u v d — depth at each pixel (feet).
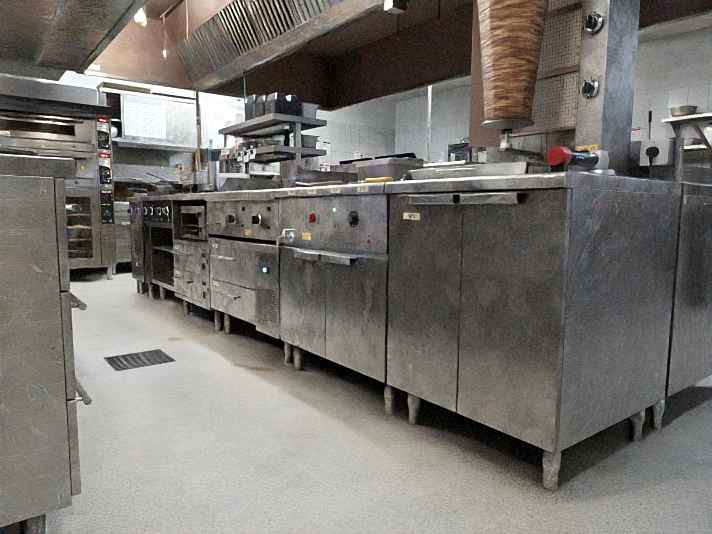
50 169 3.387
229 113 24.708
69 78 20.522
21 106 16.188
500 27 5.315
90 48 12.266
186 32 14.868
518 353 4.723
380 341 6.313
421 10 14.668
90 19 10.381
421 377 5.771
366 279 6.460
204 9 13.526
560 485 4.914
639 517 4.408
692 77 18.500
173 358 9.019
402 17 15.212
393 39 16.629
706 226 6.159
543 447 4.573
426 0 13.969
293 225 7.813
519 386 4.736
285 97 11.443
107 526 4.218
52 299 3.464
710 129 17.876
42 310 3.434
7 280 3.299
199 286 11.158
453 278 5.300
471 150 26.038
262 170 26.048
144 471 5.106
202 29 14.169
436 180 5.329
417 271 5.719
